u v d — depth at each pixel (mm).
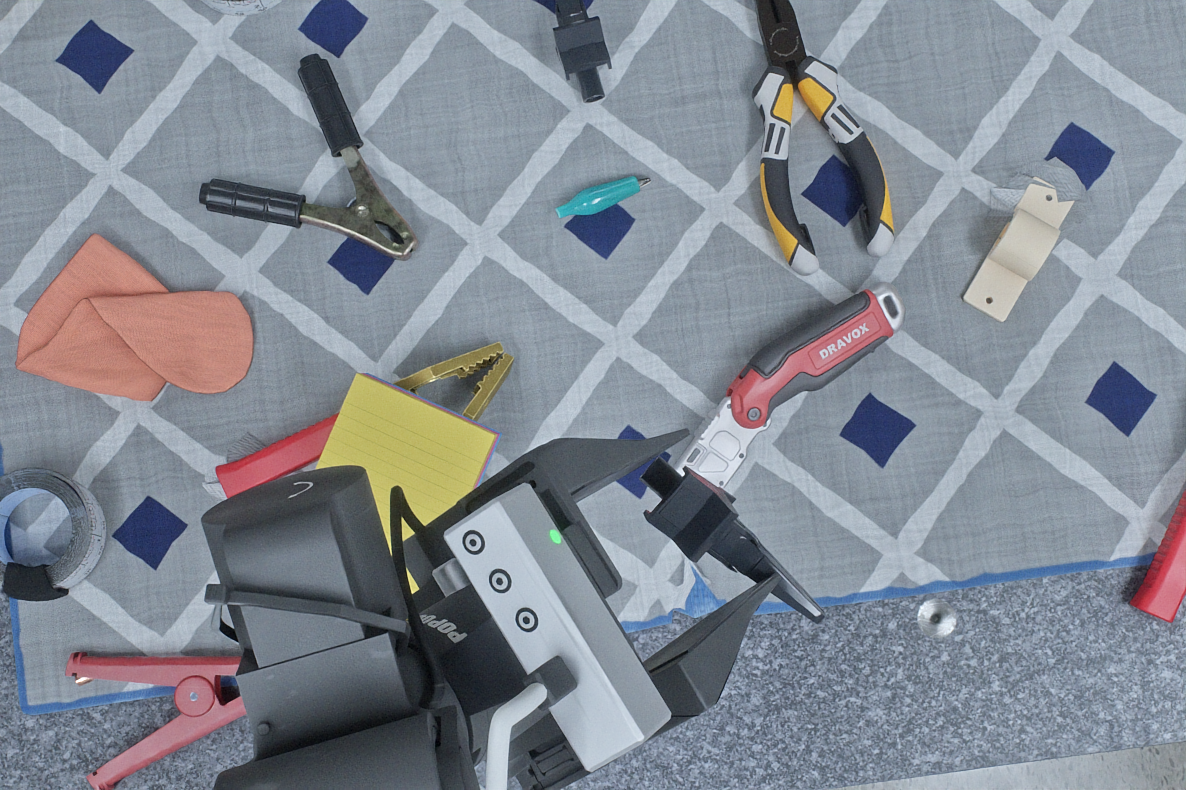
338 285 1085
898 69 1097
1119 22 1099
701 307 1082
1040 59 1092
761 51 1099
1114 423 1071
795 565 1066
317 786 592
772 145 1072
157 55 1101
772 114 1075
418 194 1091
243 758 1057
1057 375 1072
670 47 1099
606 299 1083
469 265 1086
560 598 630
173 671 1046
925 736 1056
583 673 629
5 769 1058
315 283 1085
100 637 1064
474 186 1091
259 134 1095
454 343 1081
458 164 1092
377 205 1076
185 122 1096
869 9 1101
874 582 1064
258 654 634
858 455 1072
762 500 1070
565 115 1095
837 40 1099
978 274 1079
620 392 1077
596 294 1084
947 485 1070
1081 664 1060
